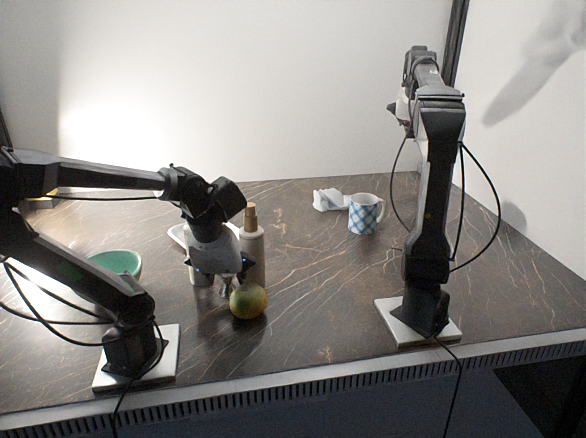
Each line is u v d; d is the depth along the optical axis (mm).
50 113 1312
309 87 1434
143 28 1257
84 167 576
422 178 758
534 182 1150
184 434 1173
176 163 1462
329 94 1458
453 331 831
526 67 1146
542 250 1135
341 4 1335
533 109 1133
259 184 1522
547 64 1074
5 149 541
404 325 844
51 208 1324
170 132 1410
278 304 918
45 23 1204
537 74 1109
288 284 983
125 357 700
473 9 1355
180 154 1451
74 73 1275
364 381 772
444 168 732
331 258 1086
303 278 1005
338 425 1203
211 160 1482
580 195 1007
